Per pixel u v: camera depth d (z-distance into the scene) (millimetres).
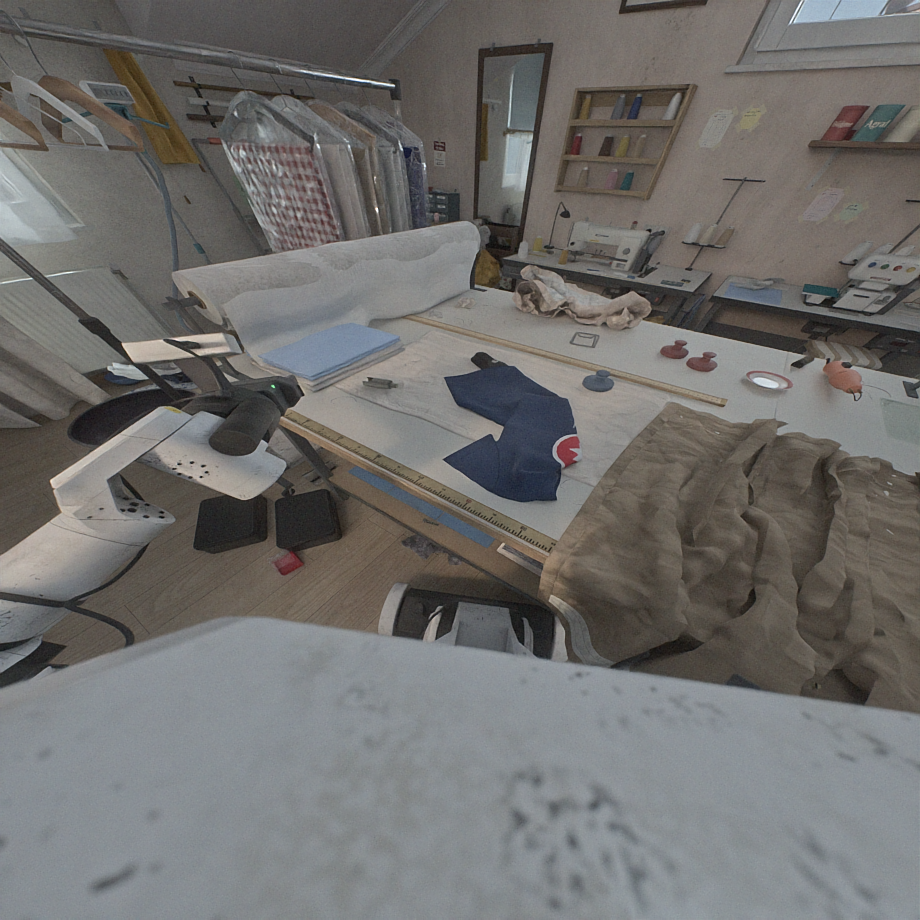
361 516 1422
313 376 688
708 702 55
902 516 503
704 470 569
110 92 1205
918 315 1525
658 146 1718
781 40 1338
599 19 1511
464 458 574
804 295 1701
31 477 1533
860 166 1445
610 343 936
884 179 1438
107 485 242
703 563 407
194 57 703
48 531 238
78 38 593
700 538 447
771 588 367
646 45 1497
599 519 483
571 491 528
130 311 1953
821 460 588
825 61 1295
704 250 1940
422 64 1968
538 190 2148
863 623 352
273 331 733
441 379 768
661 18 1424
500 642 523
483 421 655
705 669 349
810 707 56
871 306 1486
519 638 570
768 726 51
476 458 574
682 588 383
